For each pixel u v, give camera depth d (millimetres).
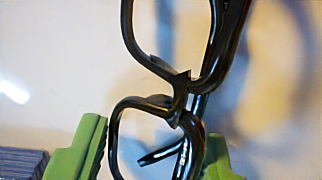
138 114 145
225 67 94
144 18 118
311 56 120
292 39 117
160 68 107
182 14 116
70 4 118
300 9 111
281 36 117
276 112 137
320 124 138
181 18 117
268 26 115
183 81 104
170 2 114
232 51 92
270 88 130
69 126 153
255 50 121
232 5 87
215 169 116
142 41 124
